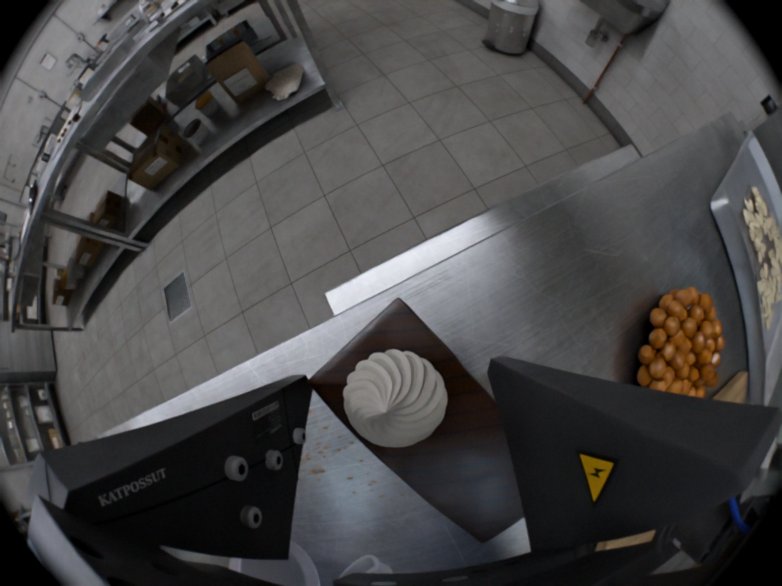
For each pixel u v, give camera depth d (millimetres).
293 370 145
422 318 140
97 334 1342
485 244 140
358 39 1286
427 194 1082
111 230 975
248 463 51
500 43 1064
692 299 89
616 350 121
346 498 131
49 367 1376
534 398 59
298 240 1134
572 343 126
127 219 1129
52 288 1062
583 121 1024
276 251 1143
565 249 133
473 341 135
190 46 1749
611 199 131
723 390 86
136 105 536
